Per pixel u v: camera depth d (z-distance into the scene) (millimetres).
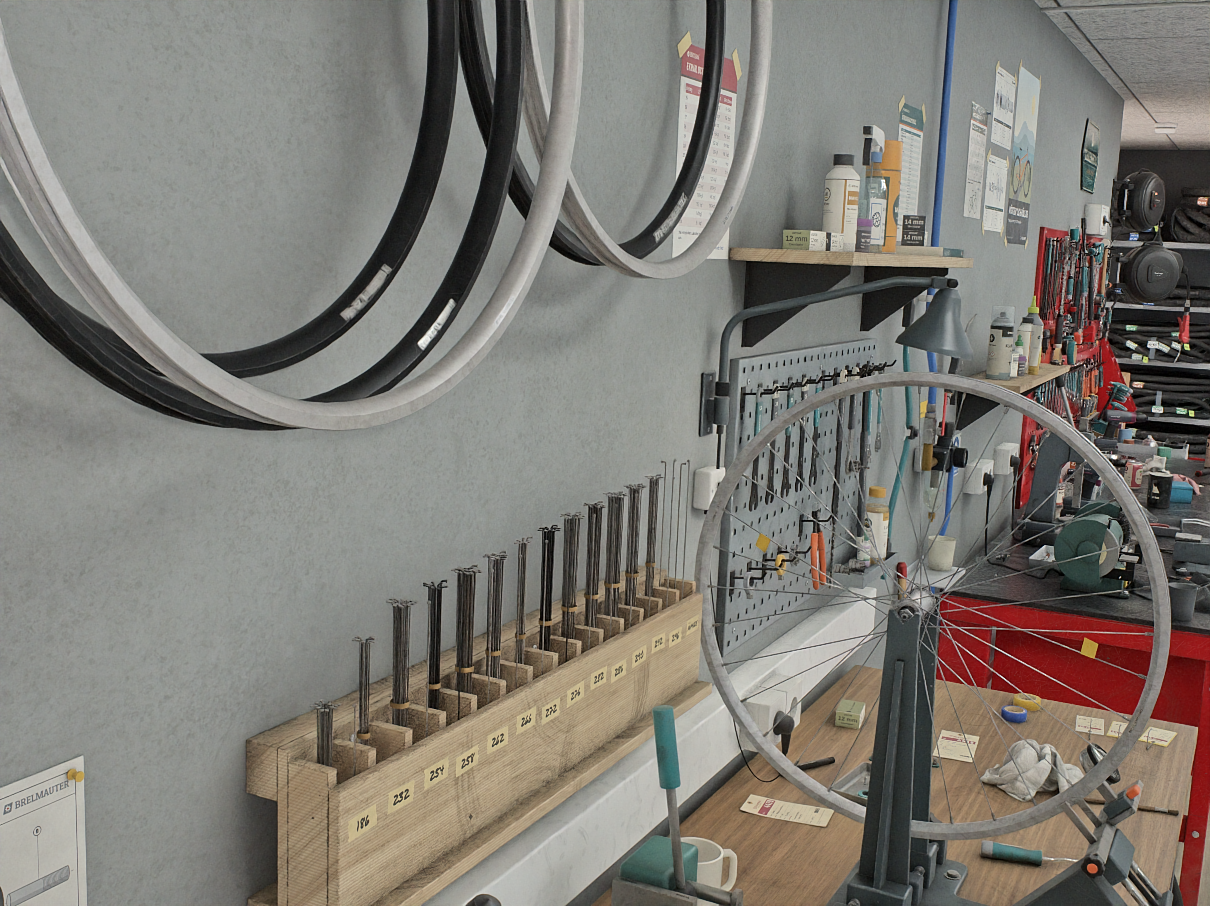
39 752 962
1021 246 4299
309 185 1161
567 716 1487
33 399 925
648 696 1686
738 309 2111
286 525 1183
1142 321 8981
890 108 2766
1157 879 1942
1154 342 8334
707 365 2021
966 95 3374
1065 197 5024
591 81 1598
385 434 1301
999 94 3729
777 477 2314
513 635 1502
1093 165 5564
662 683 1723
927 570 3394
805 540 2498
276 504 1167
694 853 1617
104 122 954
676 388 1925
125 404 1001
